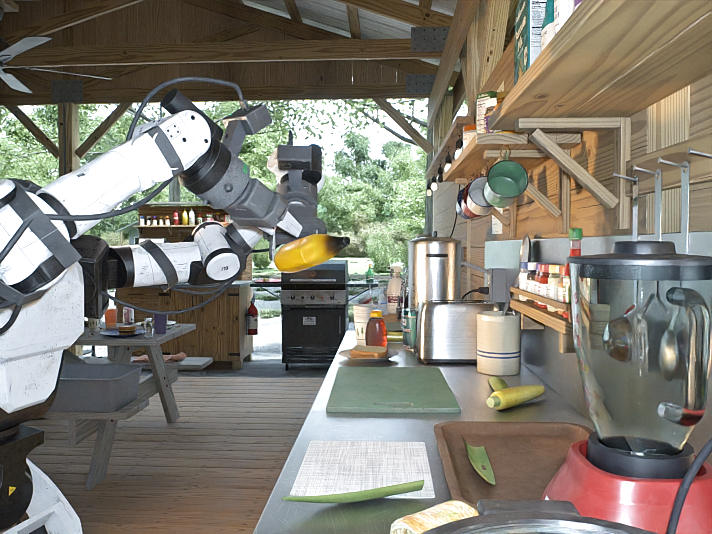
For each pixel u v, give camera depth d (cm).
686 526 53.2
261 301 1397.4
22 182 101.1
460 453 104.8
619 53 72.0
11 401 95.9
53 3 574.8
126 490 310.8
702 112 83.1
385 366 183.5
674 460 56.0
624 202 108.0
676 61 74.9
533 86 87.2
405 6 436.2
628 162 104.3
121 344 340.4
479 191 173.5
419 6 435.7
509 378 166.1
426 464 100.3
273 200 95.2
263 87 563.8
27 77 574.7
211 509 288.7
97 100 572.1
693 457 57.7
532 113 105.0
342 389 149.0
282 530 77.1
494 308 186.3
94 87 575.8
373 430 119.5
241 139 94.0
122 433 406.6
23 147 2071.2
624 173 107.8
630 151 107.7
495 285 212.1
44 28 450.1
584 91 89.9
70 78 572.7
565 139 135.4
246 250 134.2
